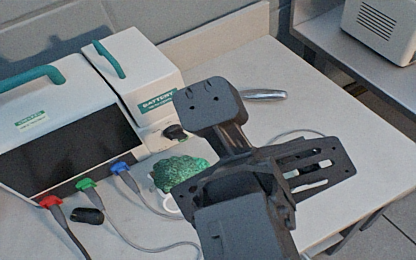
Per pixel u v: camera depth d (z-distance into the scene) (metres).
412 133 1.311
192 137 0.765
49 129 0.545
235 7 0.819
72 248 0.666
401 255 1.397
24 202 0.722
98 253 0.657
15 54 0.653
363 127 0.741
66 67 0.601
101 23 0.687
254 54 0.869
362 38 0.832
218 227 0.245
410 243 1.416
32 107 0.564
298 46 1.056
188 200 0.376
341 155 0.342
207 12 0.791
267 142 0.743
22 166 0.576
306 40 0.891
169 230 0.667
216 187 0.297
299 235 0.641
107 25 0.697
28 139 0.540
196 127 0.325
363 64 0.824
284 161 0.368
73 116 0.551
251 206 0.247
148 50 0.604
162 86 0.588
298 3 0.843
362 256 1.408
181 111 0.335
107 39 0.627
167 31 0.779
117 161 0.693
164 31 0.775
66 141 0.579
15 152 0.544
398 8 0.704
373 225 1.464
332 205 0.663
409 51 0.753
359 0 0.769
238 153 0.333
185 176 0.663
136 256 0.648
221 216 0.251
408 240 1.423
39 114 0.555
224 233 0.241
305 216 0.657
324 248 1.134
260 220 0.237
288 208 0.254
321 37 0.877
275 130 0.756
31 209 0.713
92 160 0.651
